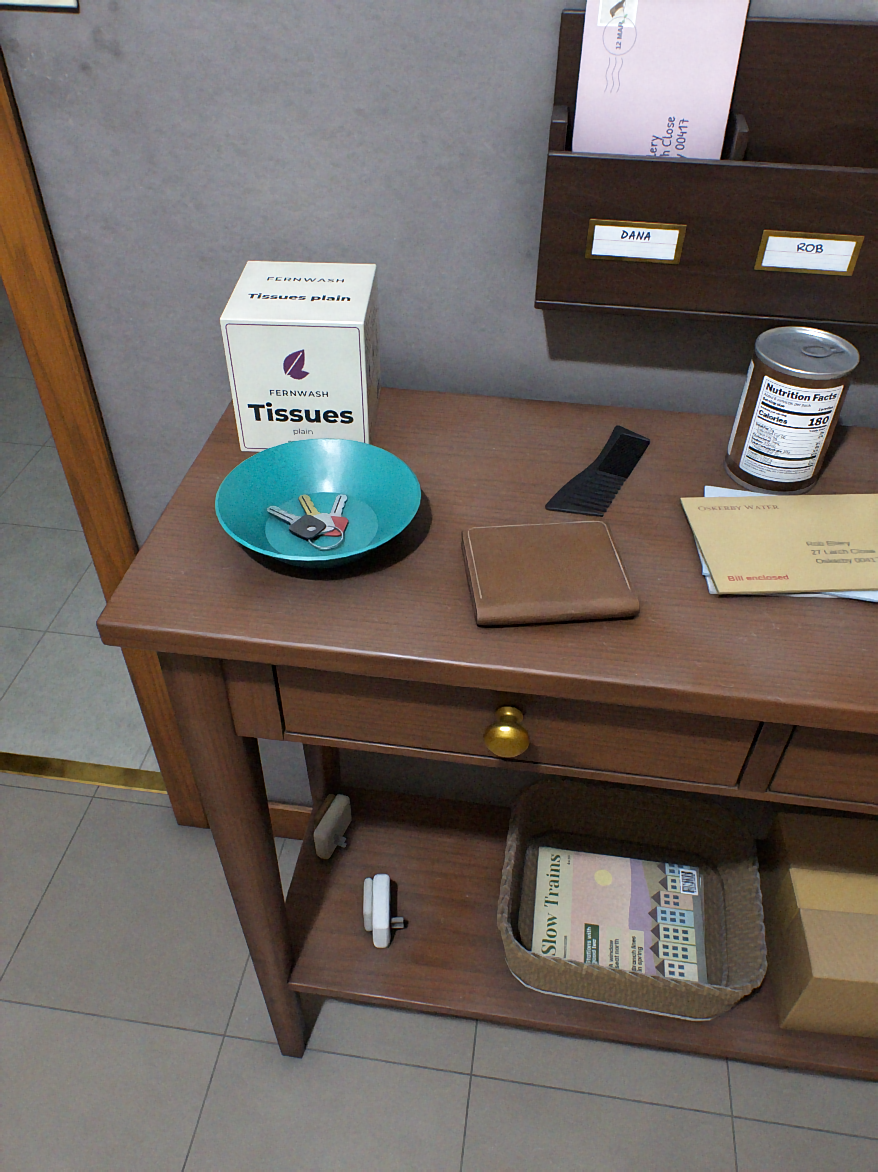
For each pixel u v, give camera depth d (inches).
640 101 25.85
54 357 34.77
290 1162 42.95
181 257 31.92
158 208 30.86
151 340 34.33
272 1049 46.74
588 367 32.48
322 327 26.99
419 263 30.82
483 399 32.77
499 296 31.19
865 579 25.10
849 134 26.10
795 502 27.73
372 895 41.82
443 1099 45.06
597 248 27.30
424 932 42.46
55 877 53.84
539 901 42.96
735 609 24.66
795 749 25.10
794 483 28.21
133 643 24.36
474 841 46.09
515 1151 43.39
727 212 26.14
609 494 28.35
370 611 24.45
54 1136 43.67
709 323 30.75
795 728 24.59
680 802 43.43
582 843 45.85
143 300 33.26
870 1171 42.93
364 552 24.47
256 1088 45.35
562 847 45.67
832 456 30.26
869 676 22.87
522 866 44.60
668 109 25.85
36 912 52.18
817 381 25.79
